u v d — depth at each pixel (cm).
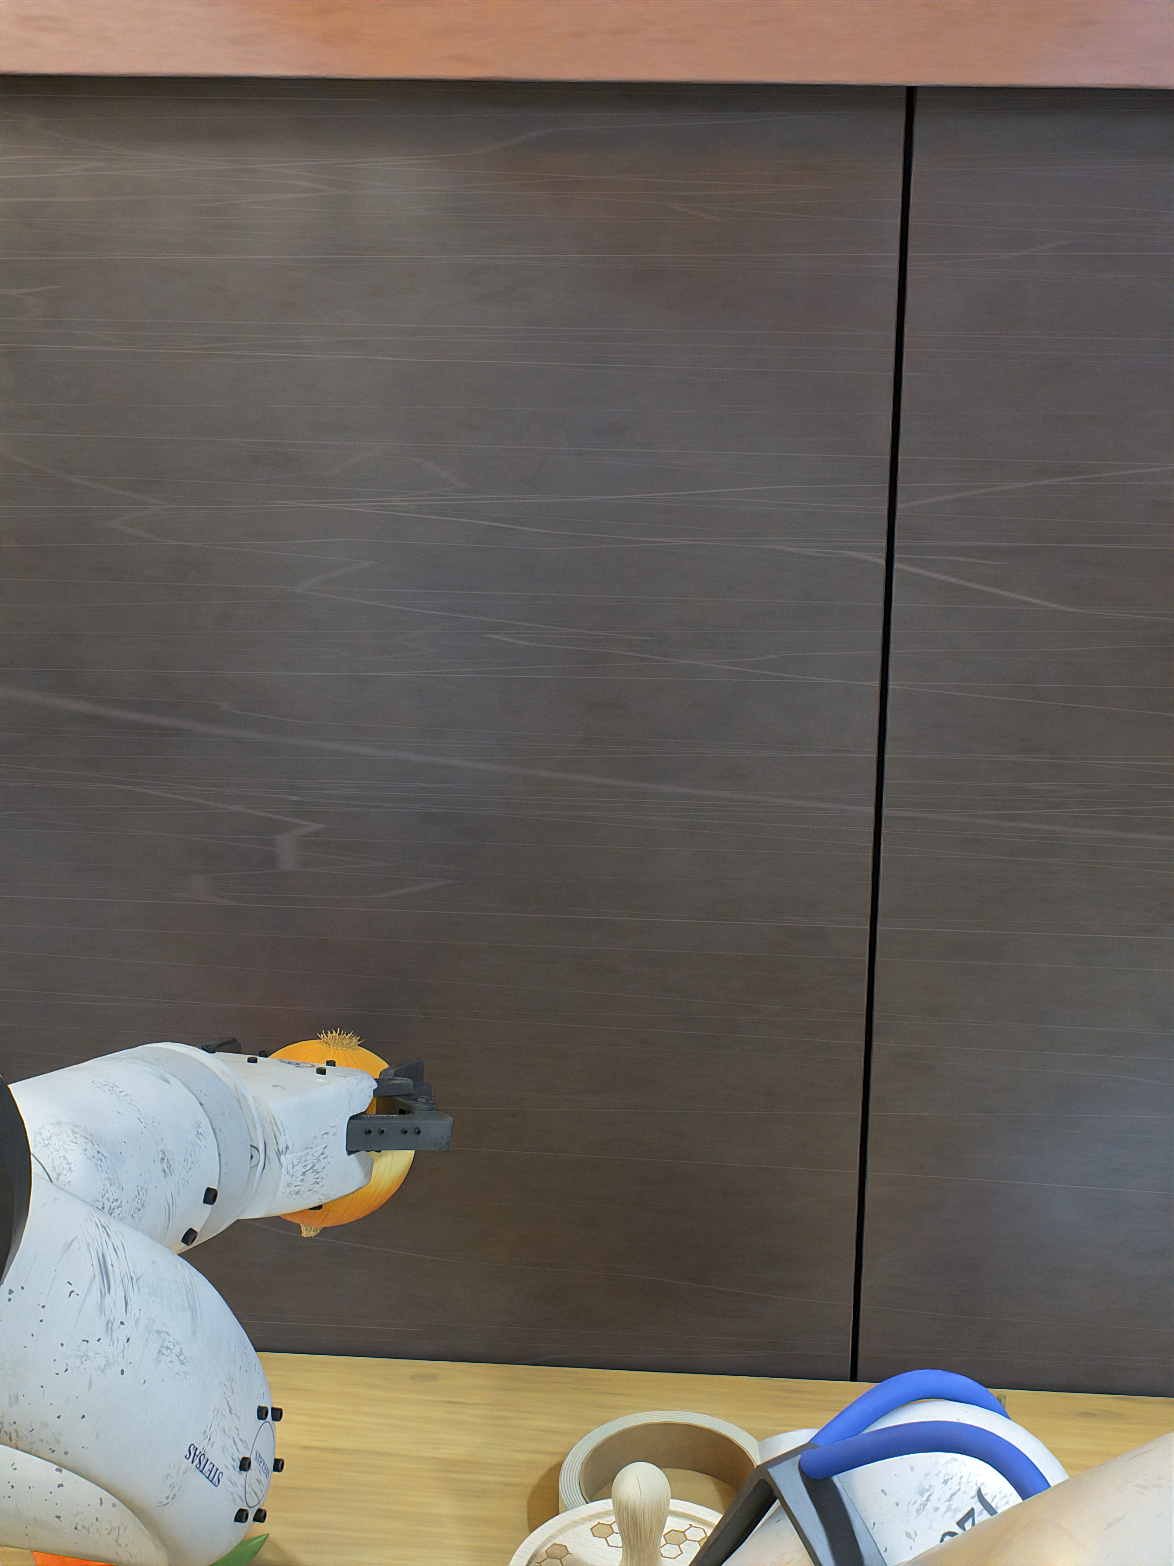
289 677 113.2
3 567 112.3
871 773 112.7
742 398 106.6
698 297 105.1
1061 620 109.3
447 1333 126.2
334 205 104.9
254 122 103.9
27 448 110.1
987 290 104.1
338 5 100.0
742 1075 119.2
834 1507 65.7
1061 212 102.6
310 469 109.4
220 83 103.4
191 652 113.2
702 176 103.2
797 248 104.0
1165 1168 119.3
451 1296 125.4
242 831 116.4
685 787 113.7
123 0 100.6
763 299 105.0
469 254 105.2
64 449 110.0
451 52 100.4
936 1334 123.9
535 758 113.8
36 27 101.3
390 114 103.3
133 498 110.6
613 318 105.8
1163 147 101.3
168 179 105.0
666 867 115.3
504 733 113.4
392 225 105.0
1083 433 106.0
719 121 102.3
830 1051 118.3
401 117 103.3
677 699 112.1
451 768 114.3
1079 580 108.5
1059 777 112.1
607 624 111.0
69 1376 75.7
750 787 113.5
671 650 111.3
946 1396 69.4
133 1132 87.0
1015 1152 119.6
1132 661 109.7
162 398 108.7
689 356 106.1
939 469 107.1
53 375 108.7
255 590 111.8
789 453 107.4
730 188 103.3
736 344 105.8
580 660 111.8
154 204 105.5
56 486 110.7
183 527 110.9
